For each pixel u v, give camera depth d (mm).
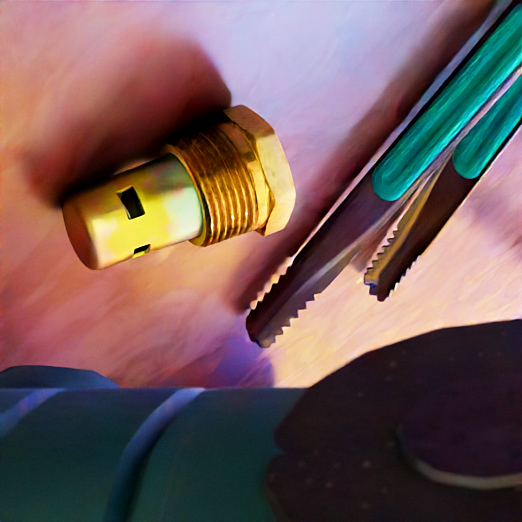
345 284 504
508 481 74
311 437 82
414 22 362
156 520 80
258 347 498
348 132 393
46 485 84
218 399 90
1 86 265
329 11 327
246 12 302
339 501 76
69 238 321
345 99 373
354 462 79
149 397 92
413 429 80
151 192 313
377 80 377
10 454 86
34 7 252
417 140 409
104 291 373
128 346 417
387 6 344
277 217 327
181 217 315
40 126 286
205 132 323
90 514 81
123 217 310
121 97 298
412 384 86
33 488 84
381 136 411
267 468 80
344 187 425
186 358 459
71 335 383
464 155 449
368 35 350
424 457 77
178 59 300
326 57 345
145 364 438
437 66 395
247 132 319
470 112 397
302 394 87
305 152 385
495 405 81
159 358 442
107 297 378
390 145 418
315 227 437
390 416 83
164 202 313
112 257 312
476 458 76
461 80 397
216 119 334
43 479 84
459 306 643
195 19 291
